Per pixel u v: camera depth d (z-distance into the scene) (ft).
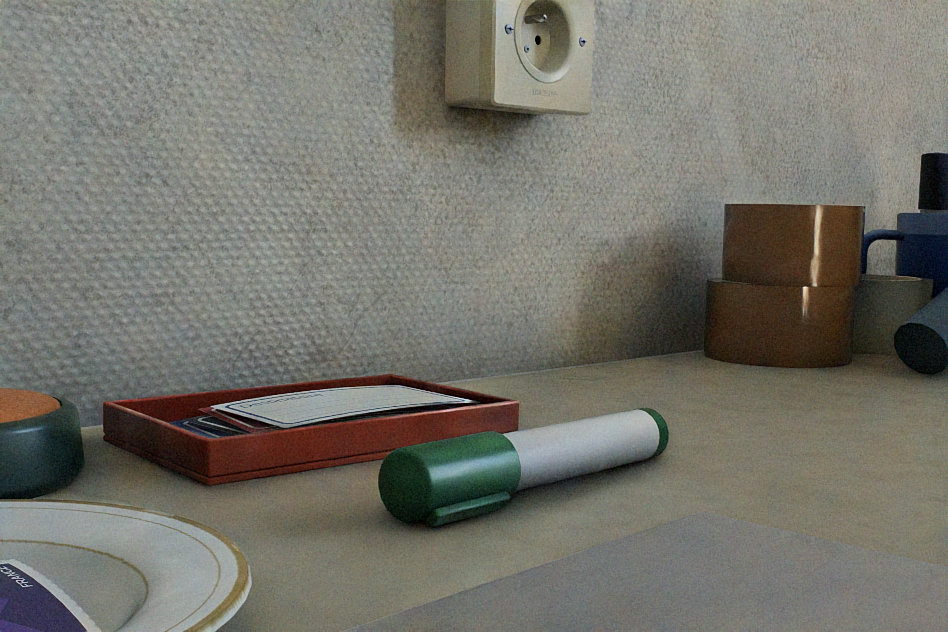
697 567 0.654
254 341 1.853
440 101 2.088
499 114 2.195
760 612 0.583
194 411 1.545
